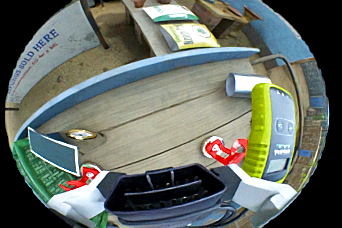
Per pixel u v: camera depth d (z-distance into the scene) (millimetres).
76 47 721
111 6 857
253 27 998
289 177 835
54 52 560
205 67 293
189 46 516
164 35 495
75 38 588
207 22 763
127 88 255
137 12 505
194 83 286
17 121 583
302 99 1994
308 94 2558
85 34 617
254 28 998
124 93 253
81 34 586
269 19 522
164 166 274
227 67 308
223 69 305
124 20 931
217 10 549
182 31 473
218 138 281
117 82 218
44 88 771
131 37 961
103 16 859
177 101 278
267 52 1125
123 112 254
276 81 1448
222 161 235
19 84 383
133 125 258
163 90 271
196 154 291
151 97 266
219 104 301
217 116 300
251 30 1084
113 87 237
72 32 486
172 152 278
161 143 271
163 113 271
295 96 1739
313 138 922
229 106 308
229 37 1197
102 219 159
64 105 190
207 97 293
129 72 192
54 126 214
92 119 239
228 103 307
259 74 1319
